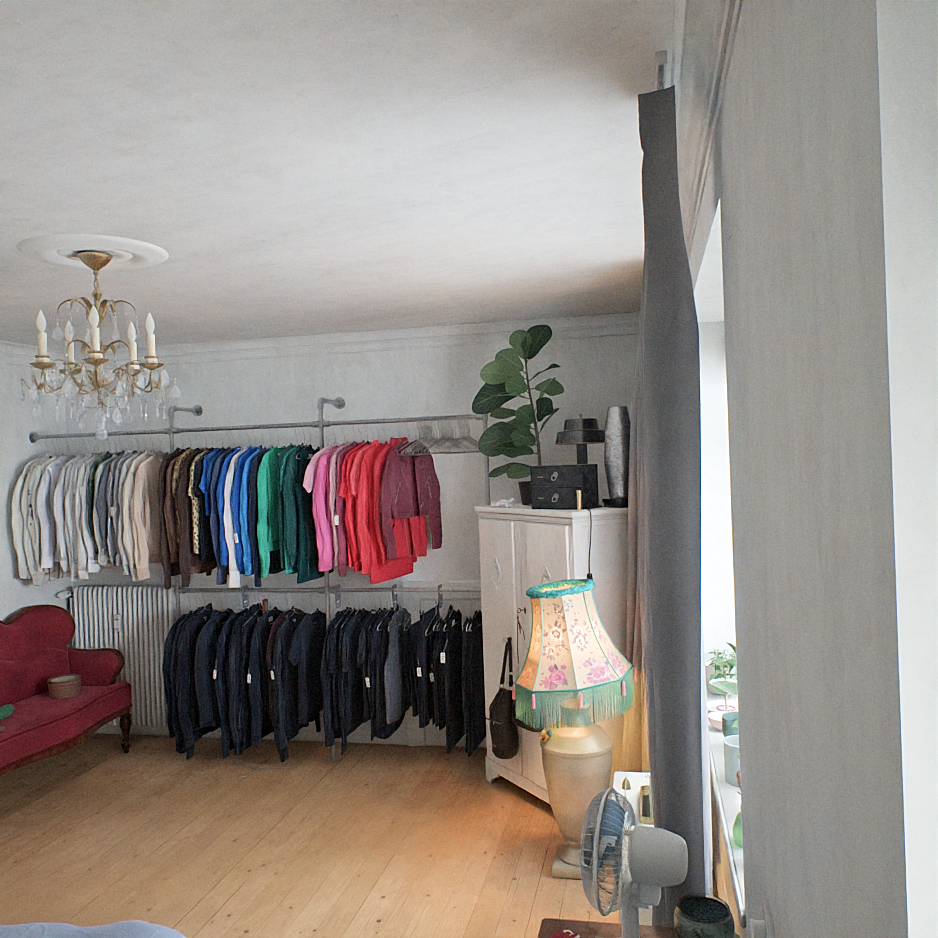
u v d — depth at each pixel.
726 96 1.672
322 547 5.069
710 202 2.145
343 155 2.342
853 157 0.699
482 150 2.342
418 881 3.730
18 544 5.430
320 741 5.655
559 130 2.218
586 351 5.275
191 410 5.735
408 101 2.005
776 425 1.171
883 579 0.653
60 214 2.784
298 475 5.205
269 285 4.002
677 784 1.859
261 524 5.086
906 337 0.615
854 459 0.732
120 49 1.707
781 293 1.089
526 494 4.754
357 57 1.777
